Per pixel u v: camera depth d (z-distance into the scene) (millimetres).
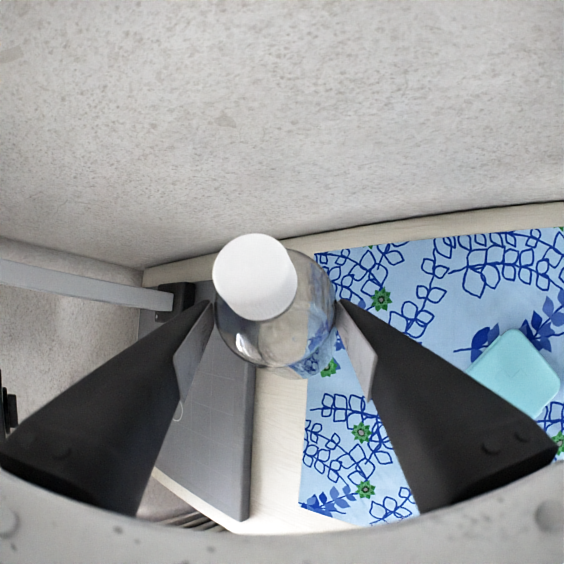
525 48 80
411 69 122
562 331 192
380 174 238
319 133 192
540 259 216
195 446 434
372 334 104
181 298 467
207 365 443
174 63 127
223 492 381
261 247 110
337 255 363
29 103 131
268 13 98
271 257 108
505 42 82
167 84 144
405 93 141
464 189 238
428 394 65
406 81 132
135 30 100
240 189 285
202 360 452
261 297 103
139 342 95
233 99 161
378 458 282
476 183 223
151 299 446
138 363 80
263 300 103
